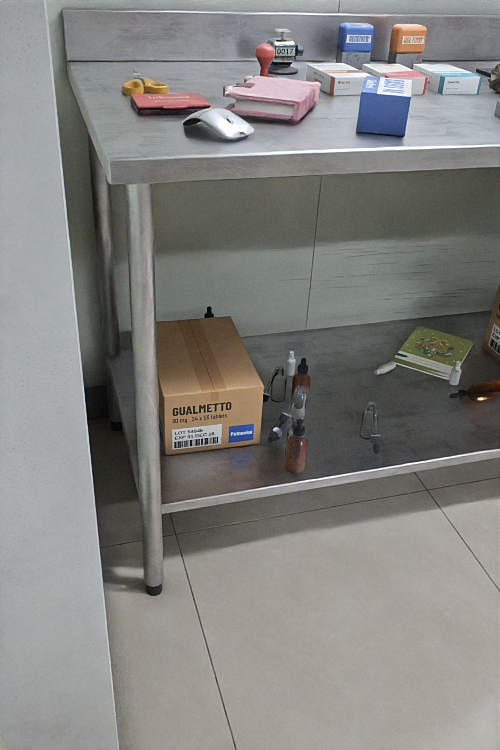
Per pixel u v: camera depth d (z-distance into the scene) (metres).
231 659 1.287
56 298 0.556
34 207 0.513
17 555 0.688
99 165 1.444
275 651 1.305
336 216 1.738
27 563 0.697
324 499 1.647
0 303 0.545
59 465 0.644
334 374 1.673
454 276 1.940
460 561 1.509
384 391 1.624
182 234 1.650
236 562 1.477
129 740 1.155
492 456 1.474
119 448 1.763
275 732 1.177
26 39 0.455
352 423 1.517
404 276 1.892
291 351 1.638
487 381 1.680
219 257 1.708
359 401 1.586
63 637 0.769
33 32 0.454
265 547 1.515
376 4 1.494
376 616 1.381
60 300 0.558
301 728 1.185
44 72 0.468
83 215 1.560
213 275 1.730
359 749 1.161
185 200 1.607
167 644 1.306
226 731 1.175
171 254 1.669
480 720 1.213
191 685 1.241
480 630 1.366
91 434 1.803
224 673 1.263
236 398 1.365
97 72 1.300
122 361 1.675
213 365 1.416
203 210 1.632
